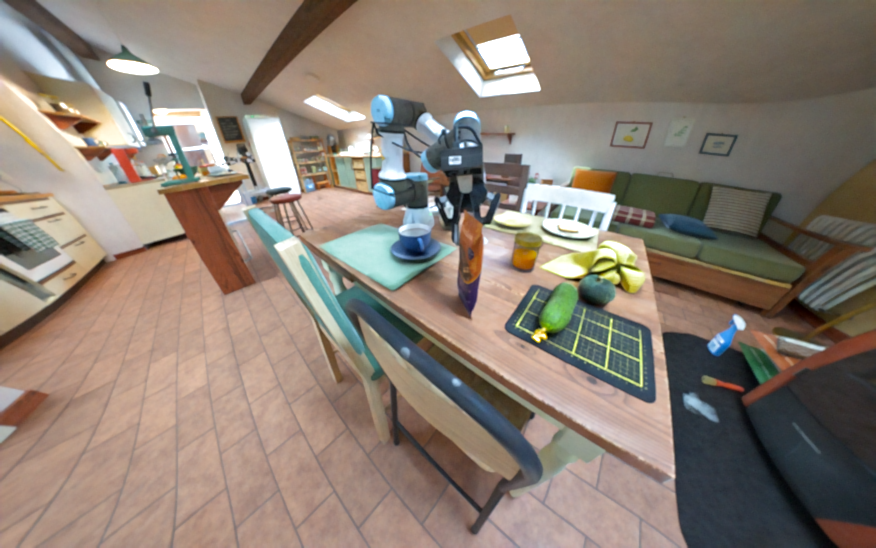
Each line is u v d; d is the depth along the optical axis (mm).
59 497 552
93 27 2091
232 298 1539
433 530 543
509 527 541
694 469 595
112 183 2110
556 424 331
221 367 1016
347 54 2149
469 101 2704
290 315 1390
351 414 856
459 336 357
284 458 696
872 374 471
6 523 525
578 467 664
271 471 656
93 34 2228
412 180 710
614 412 236
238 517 533
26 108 1516
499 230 771
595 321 372
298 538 509
